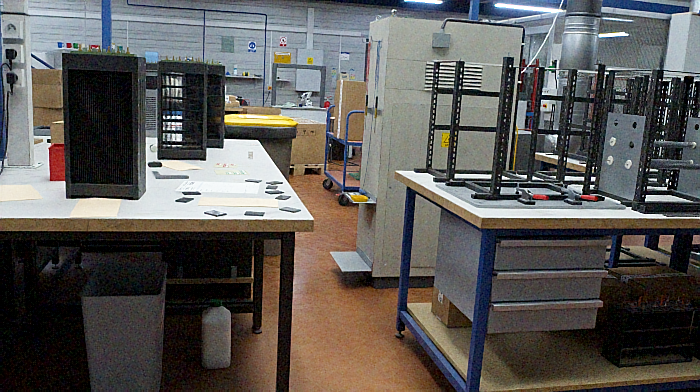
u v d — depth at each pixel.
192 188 2.272
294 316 3.319
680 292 2.965
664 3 10.599
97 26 10.995
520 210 2.219
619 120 2.534
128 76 1.965
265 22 11.582
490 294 2.195
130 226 1.779
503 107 2.270
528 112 9.807
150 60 11.113
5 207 1.815
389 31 3.522
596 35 4.905
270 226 1.870
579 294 2.266
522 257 2.181
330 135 6.813
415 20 3.542
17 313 2.996
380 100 3.672
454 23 3.597
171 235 1.864
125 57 1.925
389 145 3.660
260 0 11.525
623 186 2.506
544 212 2.208
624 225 2.198
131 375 2.196
